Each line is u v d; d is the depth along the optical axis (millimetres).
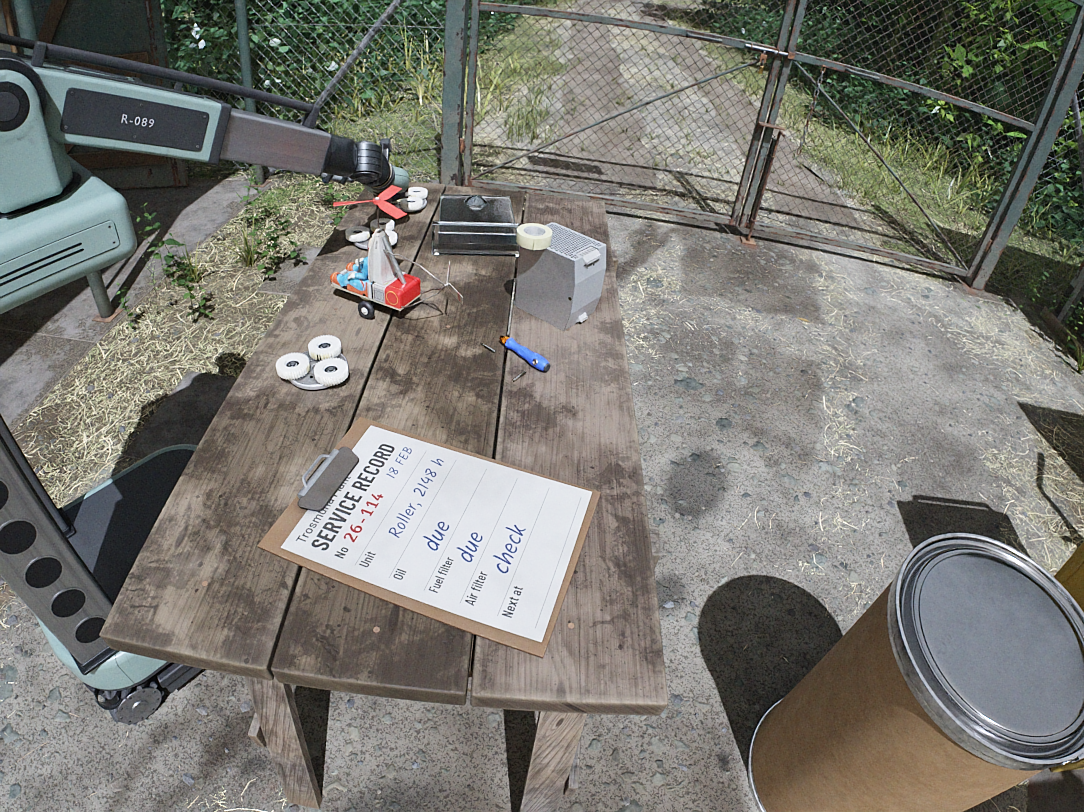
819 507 1852
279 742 952
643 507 730
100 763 1043
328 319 958
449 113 3061
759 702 1348
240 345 2174
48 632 1004
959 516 1870
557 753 903
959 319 2994
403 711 1261
